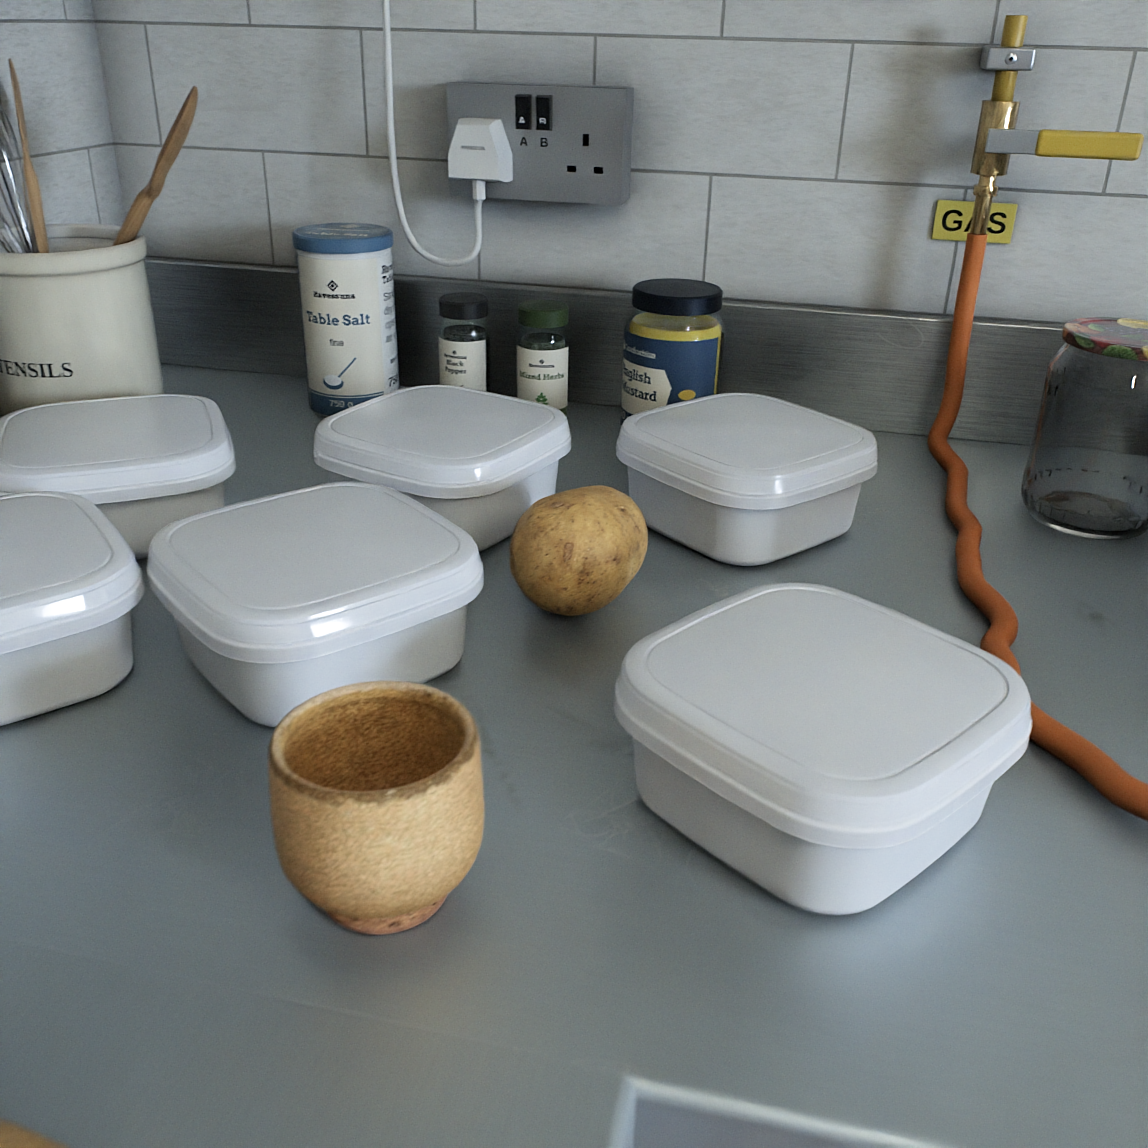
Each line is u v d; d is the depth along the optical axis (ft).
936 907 1.438
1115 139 2.509
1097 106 2.687
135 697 1.835
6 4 2.839
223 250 3.387
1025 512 2.617
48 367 2.569
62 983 1.295
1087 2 2.600
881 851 1.347
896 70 2.753
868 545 2.432
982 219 2.715
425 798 1.250
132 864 1.478
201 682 1.880
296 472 2.745
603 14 2.853
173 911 1.402
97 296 2.552
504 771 1.677
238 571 1.747
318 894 1.297
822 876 1.365
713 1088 1.187
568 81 2.943
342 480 2.366
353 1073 1.194
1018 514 2.605
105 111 3.265
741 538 2.261
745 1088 1.188
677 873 1.485
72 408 2.440
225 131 3.222
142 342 2.693
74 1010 1.261
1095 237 2.812
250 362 3.479
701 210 3.008
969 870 1.502
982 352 2.952
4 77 2.863
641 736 1.477
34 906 1.405
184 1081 1.181
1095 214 2.789
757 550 2.276
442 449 2.261
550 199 2.970
